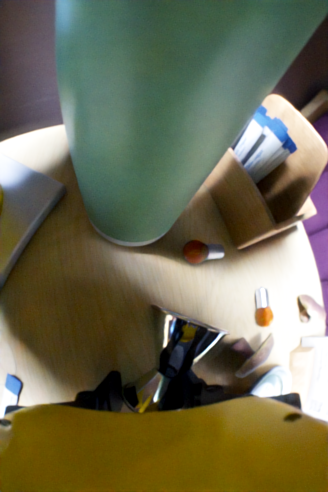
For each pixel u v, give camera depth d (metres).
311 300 0.156
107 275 0.144
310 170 0.104
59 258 0.139
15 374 0.095
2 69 0.116
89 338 0.125
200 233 0.177
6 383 0.085
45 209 0.137
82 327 0.127
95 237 0.152
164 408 0.077
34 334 0.114
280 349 0.156
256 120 0.110
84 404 0.054
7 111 0.256
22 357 0.104
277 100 0.098
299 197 0.128
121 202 0.080
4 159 0.139
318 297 0.200
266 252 0.193
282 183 0.142
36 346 0.111
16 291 0.121
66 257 0.141
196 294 0.156
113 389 0.081
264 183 0.166
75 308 0.130
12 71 0.143
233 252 0.180
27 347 0.108
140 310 0.141
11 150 0.160
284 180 0.139
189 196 0.089
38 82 0.225
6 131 0.318
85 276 0.140
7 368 0.095
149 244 0.161
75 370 0.113
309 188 0.113
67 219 0.151
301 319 0.168
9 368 0.095
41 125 0.367
